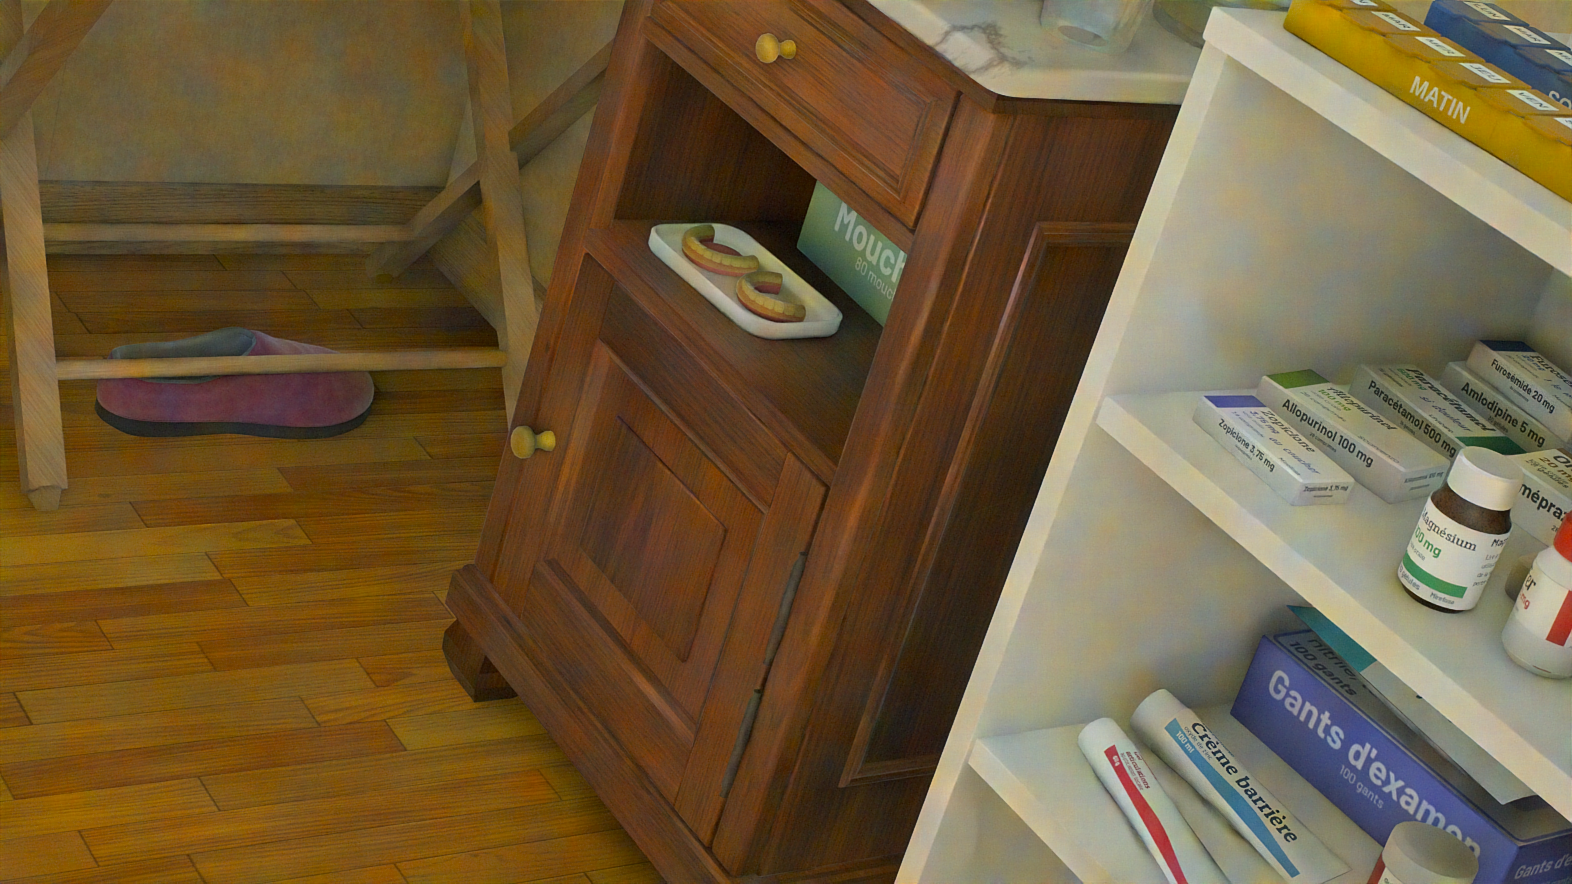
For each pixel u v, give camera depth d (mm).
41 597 2059
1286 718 1650
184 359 2258
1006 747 1576
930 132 1620
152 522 2198
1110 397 1476
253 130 2623
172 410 2311
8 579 2068
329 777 1962
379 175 2731
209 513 2235
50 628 2027
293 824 1902
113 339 2452
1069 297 1696
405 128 2718
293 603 2152
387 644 2138
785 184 2033
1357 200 1510
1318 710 1629
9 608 2035
